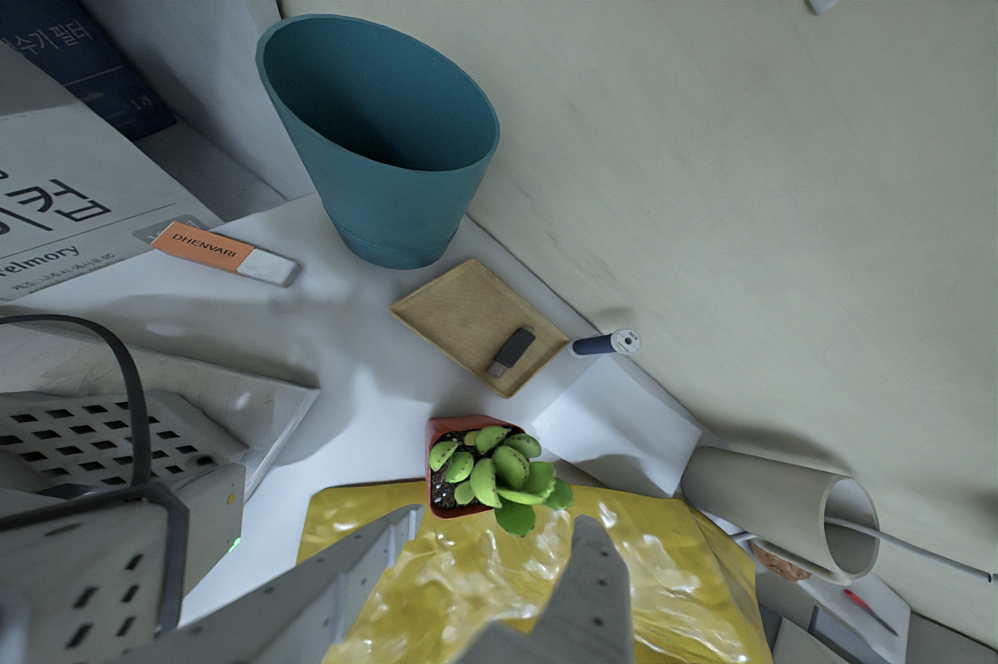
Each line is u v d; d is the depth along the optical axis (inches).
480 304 8.15
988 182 3.04
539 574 6.61
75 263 11.37
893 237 3.80
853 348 5.33
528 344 8.06
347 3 5.50
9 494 3.12
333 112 4.90
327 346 6.58
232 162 15.69
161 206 11.54
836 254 4.31
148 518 2.47
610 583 2.12
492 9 4.28
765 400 7.96
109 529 2.20
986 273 3.58
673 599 6.04
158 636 2.52
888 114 3.05
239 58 7.70
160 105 13.98
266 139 11.08
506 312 8.42
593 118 4.69
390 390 6.91
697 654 6.05
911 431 6.08
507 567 6.83
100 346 4.70
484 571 6.86
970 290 3.79
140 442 2.88
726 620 5.89
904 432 6.20
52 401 3.98
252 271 5.92
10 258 9.86
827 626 9.10
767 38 3.09
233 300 6.07
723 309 6.29
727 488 8.45
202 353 5.71
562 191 6.19
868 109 3.09
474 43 4.80
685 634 5.92
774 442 9.42
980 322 4.00
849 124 3.25
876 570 13.24
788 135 3.59
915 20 2.57
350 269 7.09
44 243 10.10
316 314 6.62
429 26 4.99
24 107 7.37
